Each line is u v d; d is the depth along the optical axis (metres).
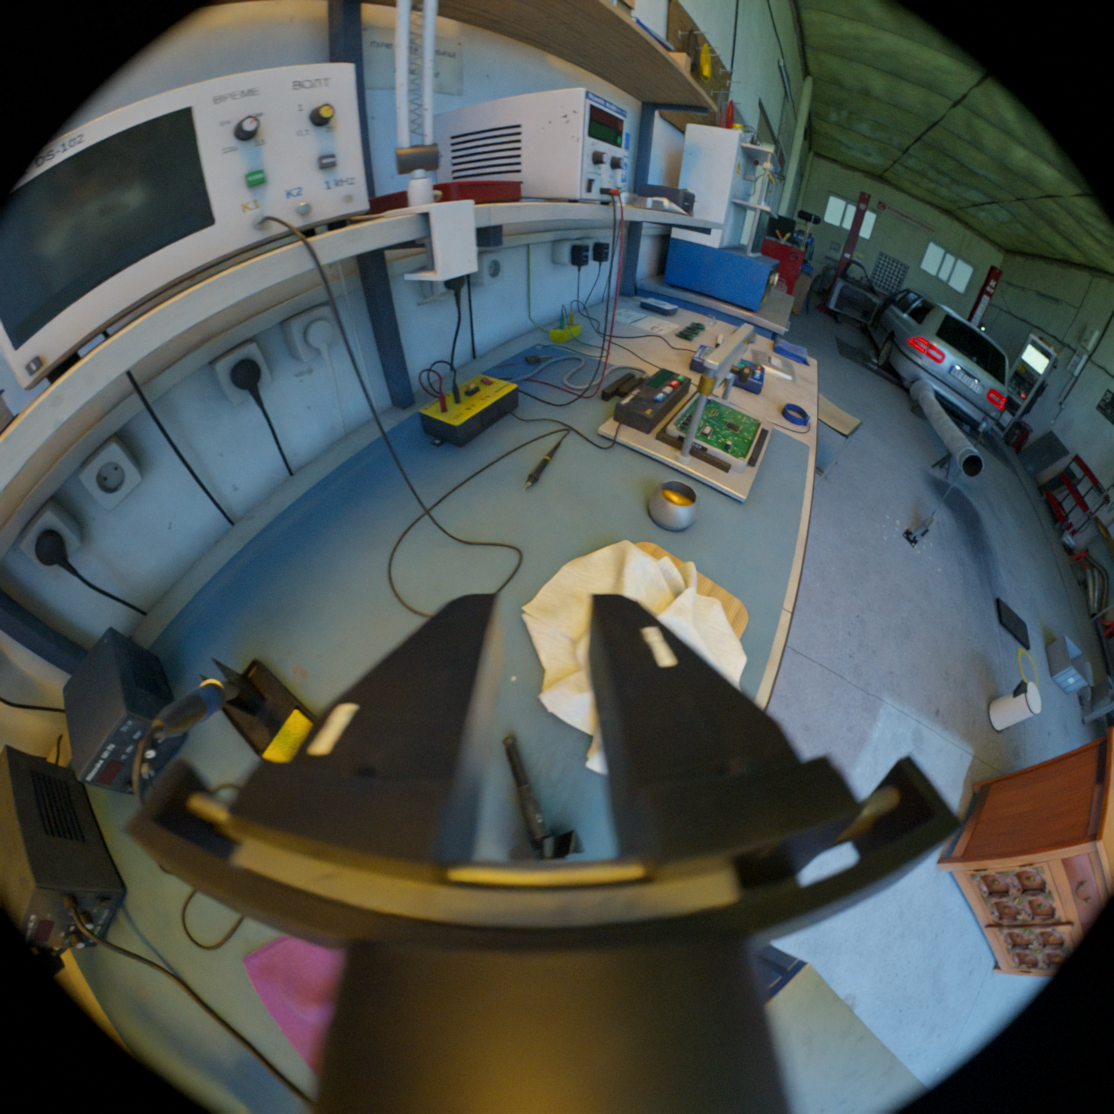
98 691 0.183
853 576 1.467
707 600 0.382
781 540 0.450
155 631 0.329
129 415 0.239
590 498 0.481
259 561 0.406
